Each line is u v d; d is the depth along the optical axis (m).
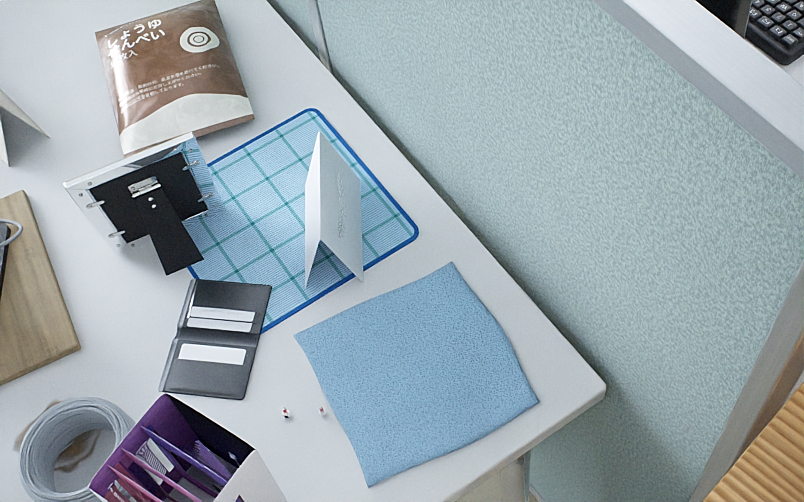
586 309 1.019
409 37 1.037
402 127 1.222
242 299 1.134
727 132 0.641
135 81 1.277
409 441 1.029
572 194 0.898
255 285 1.144
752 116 0.603
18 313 1.146
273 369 1.093
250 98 1.307
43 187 1.259
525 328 1.091
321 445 1.041
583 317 1.038
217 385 1.083
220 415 1.069
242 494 0.908
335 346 1.095
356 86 1.296
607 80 0.736
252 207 1.210
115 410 1.015
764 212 0.653
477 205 1.137
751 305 0.731
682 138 0.691
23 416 1.090
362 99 1.304
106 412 1.020
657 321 0.887
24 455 1.003
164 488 1.010
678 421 0.968
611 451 1.197
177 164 1.067
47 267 1.177
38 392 1.104
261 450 1.044
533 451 1.525
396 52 1.096
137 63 1.293
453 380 1.062
